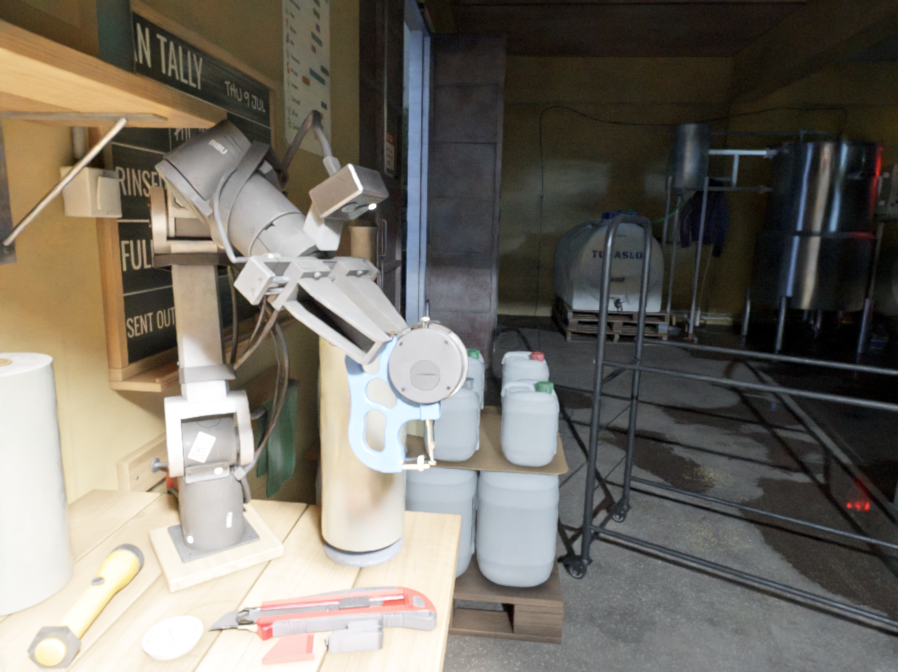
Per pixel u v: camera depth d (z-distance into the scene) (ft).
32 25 1.499
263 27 4.592
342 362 2.101
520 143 24.629
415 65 14.928
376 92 9.305
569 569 6.676
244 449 2.229
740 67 22.082
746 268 24.310
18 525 1.904
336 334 1.406
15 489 1.883
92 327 2.809
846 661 5.487
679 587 6.550
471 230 15.292
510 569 5.565
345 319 1.353
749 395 14.256
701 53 22.664
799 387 15.114
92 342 2.813
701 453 10.484
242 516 2.330
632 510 8.303
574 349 19.015
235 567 2.188
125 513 2.606
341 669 1.735
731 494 8.890
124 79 1.746
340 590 2.022
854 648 5.662
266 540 2.330
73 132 2.585
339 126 6.779
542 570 5.588
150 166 3.138
